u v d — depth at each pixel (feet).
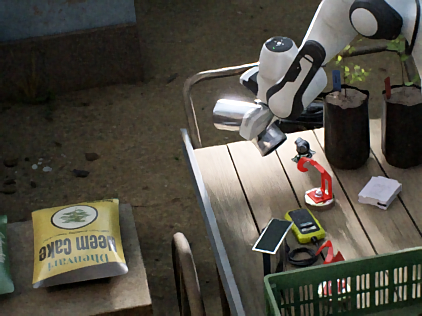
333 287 7.707
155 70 16.845
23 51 15.931
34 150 15.134
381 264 7.675
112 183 14.267
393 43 8.943
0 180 14.551
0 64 15.973
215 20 18.181
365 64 16.418
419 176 9.407
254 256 8.659
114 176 14.404
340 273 7.650
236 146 10.068
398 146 9.403
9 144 15.326
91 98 16.221
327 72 16.297
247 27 17.851
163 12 18.606
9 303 9.859
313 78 8.434
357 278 8.322
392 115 9.278
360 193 9.137
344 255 8.573
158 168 14.472
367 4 7.572
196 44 17.474
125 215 10.871
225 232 8.962
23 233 10.758
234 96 15.928
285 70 8.867
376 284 8.243
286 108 8.609
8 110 16.121
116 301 9.754
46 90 15.951
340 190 9.330
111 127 15.495
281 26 17.751
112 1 15.833
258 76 9.076
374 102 15.442
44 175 14.576
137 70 16.430
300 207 9.230
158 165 14.532
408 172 9.473
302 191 9.366
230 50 17.188
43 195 14.153
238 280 8.423
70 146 15.141
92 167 14.643
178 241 9.860
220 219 9.122
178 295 10.981
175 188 14.043
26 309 9.767
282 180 9.531
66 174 14.553
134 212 13.660
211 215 8.758
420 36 7.603
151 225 13.390
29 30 15.836
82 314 9.643
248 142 10.109
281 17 18.039
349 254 8.578
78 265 9.854
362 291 7.776
